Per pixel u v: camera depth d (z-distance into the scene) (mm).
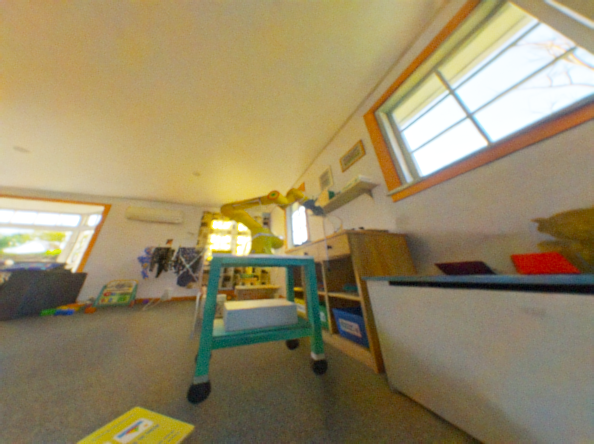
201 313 1687
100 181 2769
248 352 896
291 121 1753
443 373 459
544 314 330
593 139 546
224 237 3558
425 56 1064
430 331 497
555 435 306
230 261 734
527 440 331
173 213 3317
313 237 2132
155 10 1012
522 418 339
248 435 426
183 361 811
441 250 886
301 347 947
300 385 618
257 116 1692
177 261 2471
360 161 1516
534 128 646
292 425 453
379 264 905
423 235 973
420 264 970
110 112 1627
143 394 584
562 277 311
